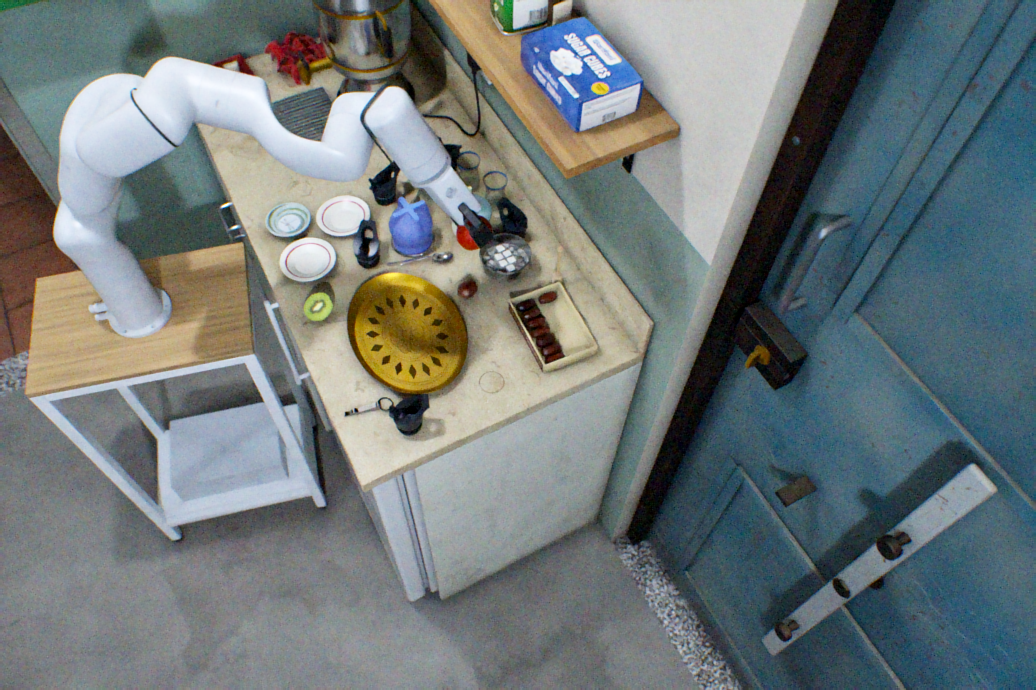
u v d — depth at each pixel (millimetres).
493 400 1482
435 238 1694
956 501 983
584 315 1591
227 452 2122
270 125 1123
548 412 1538
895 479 1165
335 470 2371
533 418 1525
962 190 865
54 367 1562
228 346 1595
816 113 960
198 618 2132
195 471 2091
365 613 2146
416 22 1974
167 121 1088
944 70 831
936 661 1250
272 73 1979
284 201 1745
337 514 2297
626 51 1192
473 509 1746
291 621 2132
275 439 2146
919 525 1065
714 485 1718
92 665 2063
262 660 2077
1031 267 827
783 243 1185
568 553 2246
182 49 1916
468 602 2167
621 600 2177
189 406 2481
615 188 1396
